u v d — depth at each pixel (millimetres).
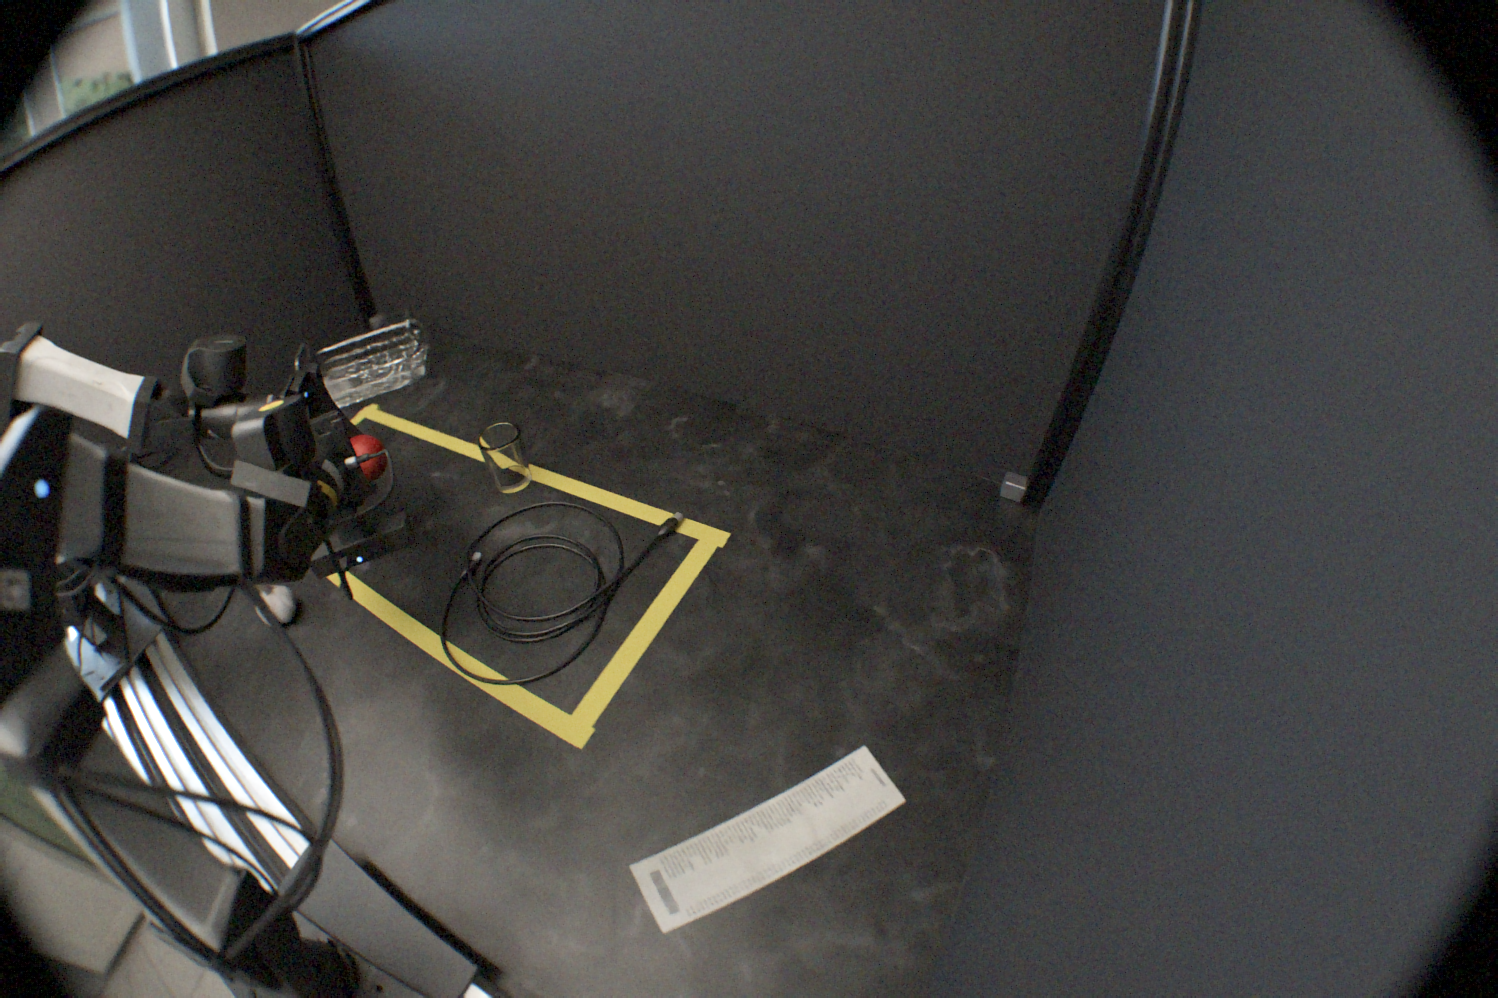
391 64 651
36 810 510
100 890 623
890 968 348
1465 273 61
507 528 684
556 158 691
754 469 762
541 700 521
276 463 346
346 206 934
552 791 456
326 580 616
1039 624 522
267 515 315
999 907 298
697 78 543
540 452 790
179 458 789
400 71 657
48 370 277
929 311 634
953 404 703
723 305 758
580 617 580
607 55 554
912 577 633
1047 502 674
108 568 175
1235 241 236
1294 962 70
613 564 645
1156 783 195
